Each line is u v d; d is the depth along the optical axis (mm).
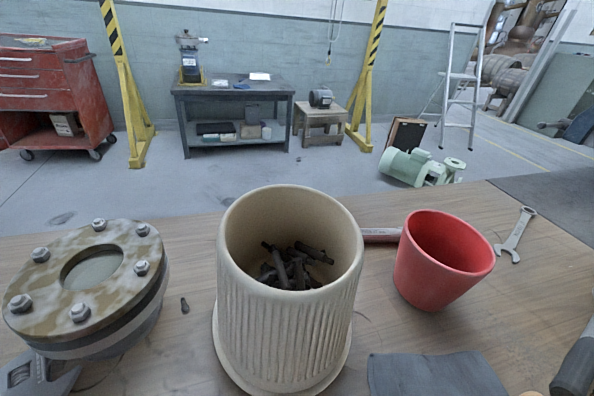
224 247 195
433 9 3006
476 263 311
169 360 264
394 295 348
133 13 2280
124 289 231
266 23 2609
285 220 302
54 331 198
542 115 3834
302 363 207
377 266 387
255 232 296
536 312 345
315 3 2633
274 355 198
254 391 226
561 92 3601
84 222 1651
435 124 3844
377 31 2490
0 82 1788
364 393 255
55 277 235
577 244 465
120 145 2527
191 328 292
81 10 2176
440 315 330
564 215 537
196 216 445
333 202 256
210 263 367
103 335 221
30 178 1981
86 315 207
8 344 265
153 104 2730
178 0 2317
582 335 310
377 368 266
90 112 2131
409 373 264
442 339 305
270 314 175
